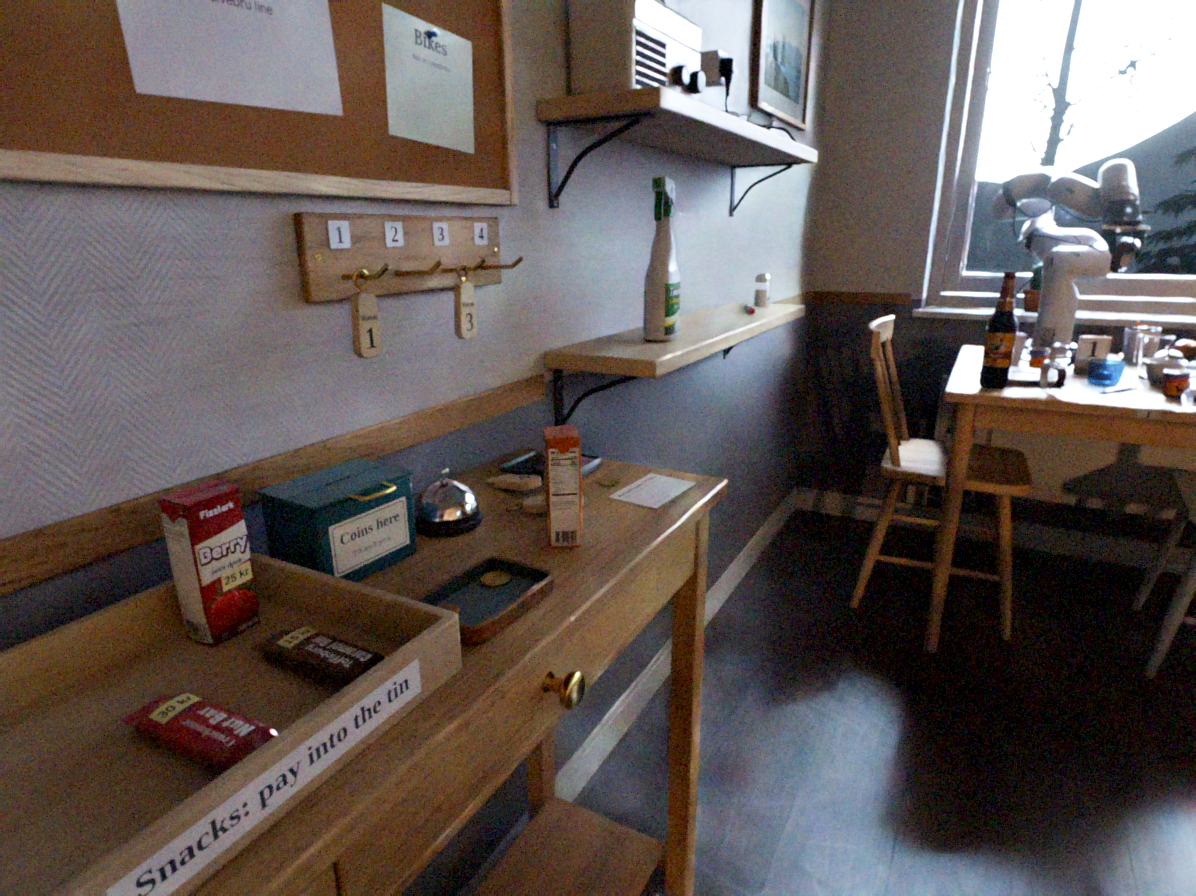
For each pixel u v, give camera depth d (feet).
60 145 1.703
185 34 1.914
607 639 2.340
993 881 4.119
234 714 1.433
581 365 3.649
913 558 8.198
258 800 1.228
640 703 5.577
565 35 3.533
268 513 2.114
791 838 4.425
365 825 1.330
